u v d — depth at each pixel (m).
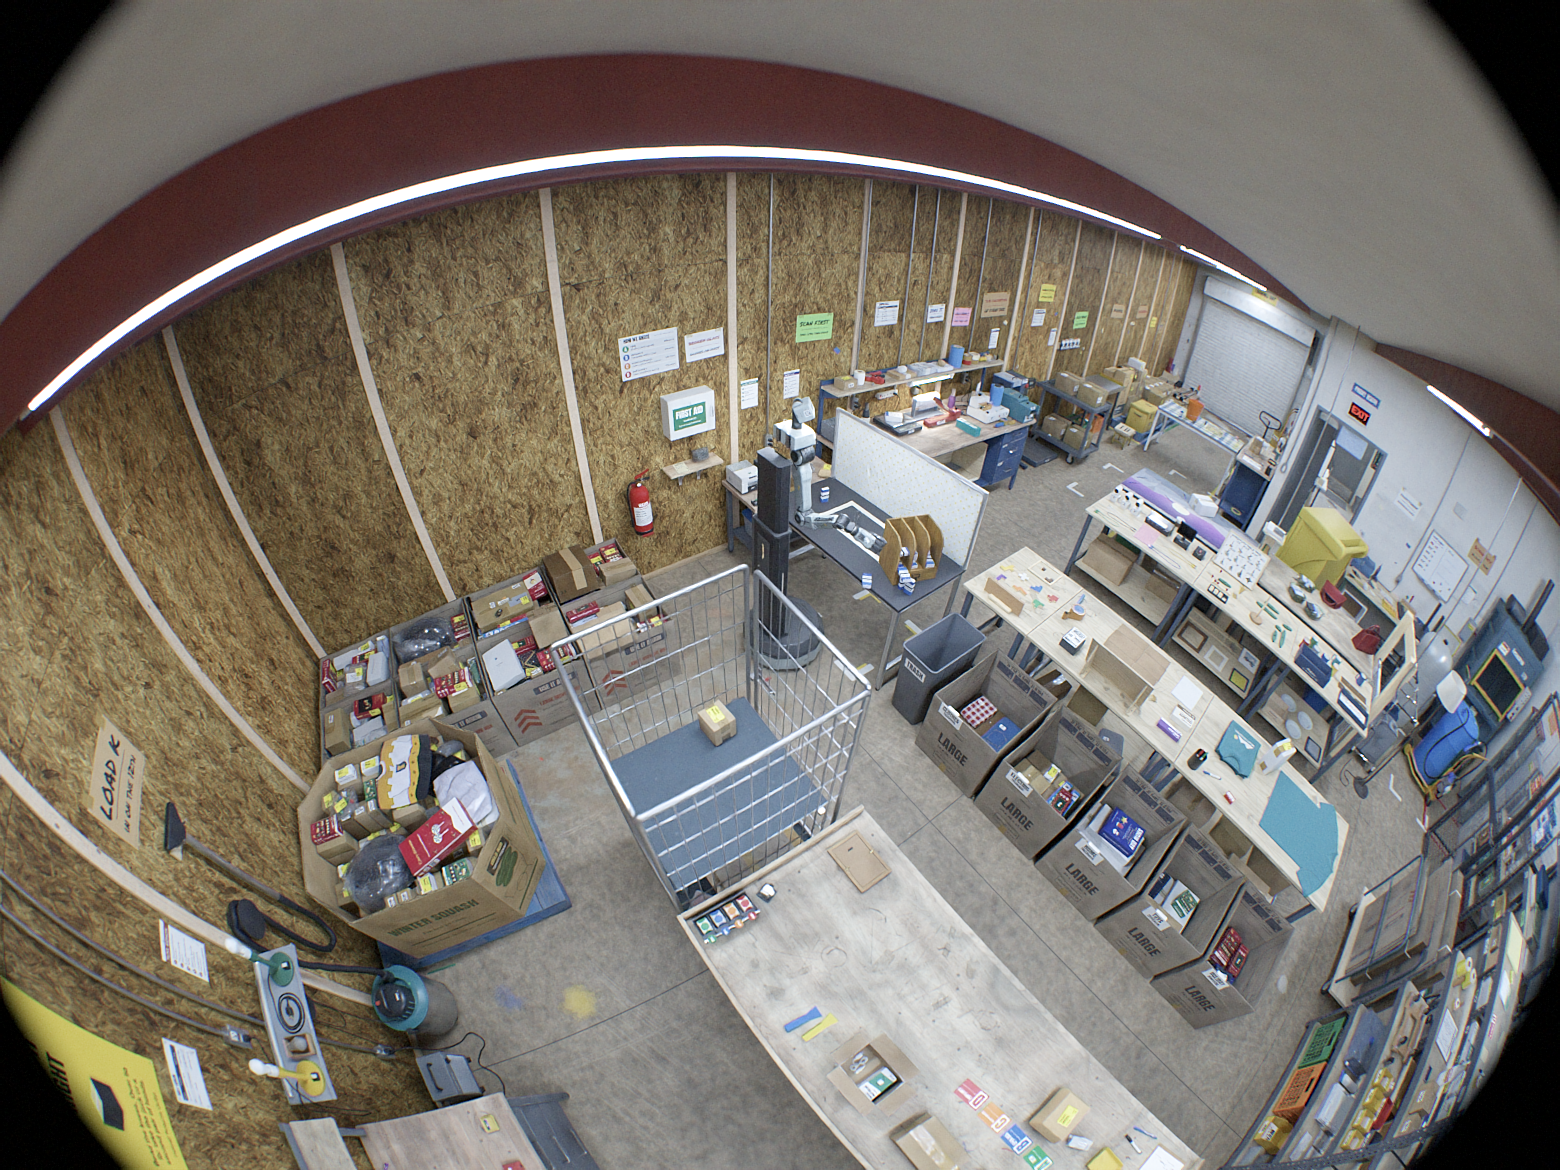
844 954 1.696
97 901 0.396
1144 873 2.159
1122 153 0.676
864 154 0.649
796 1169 1.470
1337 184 0.232
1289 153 0.246
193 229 0.239
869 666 3.860
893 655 3.940
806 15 0.309
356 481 2.659
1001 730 3.238
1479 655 1.991
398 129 0.334
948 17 0.270
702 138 0.528
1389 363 2.668
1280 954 1.508
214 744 1.468
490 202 2.241
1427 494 2.650
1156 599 4.142
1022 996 1.499
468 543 3.387
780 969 1.654
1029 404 4.978
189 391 1.637
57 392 0.486
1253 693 3.139
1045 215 4.613
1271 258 1.372
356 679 2.893
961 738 2.931
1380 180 0.147
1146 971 2.002
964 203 3.972
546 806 2.959
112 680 0.867
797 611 1.869
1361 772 2.652
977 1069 1.302
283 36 0.104
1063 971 2.164
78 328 0.169
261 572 2.469
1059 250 5.075
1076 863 2.362
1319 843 1.736
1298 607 3.176
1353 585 3.490
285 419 2.167
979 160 0.753
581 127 0.447
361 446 2.573
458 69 0.325
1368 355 2.888
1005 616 3.181
